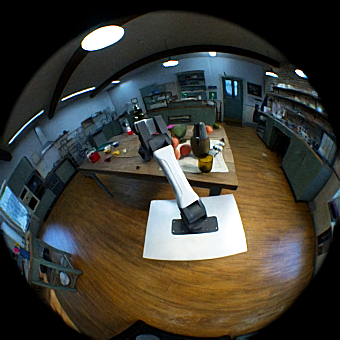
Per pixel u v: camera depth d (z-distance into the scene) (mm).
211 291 532
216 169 511
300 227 456
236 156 1740
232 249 286
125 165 727
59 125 1908
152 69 2322
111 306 419
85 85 1473
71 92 1251
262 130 2029
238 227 337
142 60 1405
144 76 2645
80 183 2331
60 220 1481
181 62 1872
